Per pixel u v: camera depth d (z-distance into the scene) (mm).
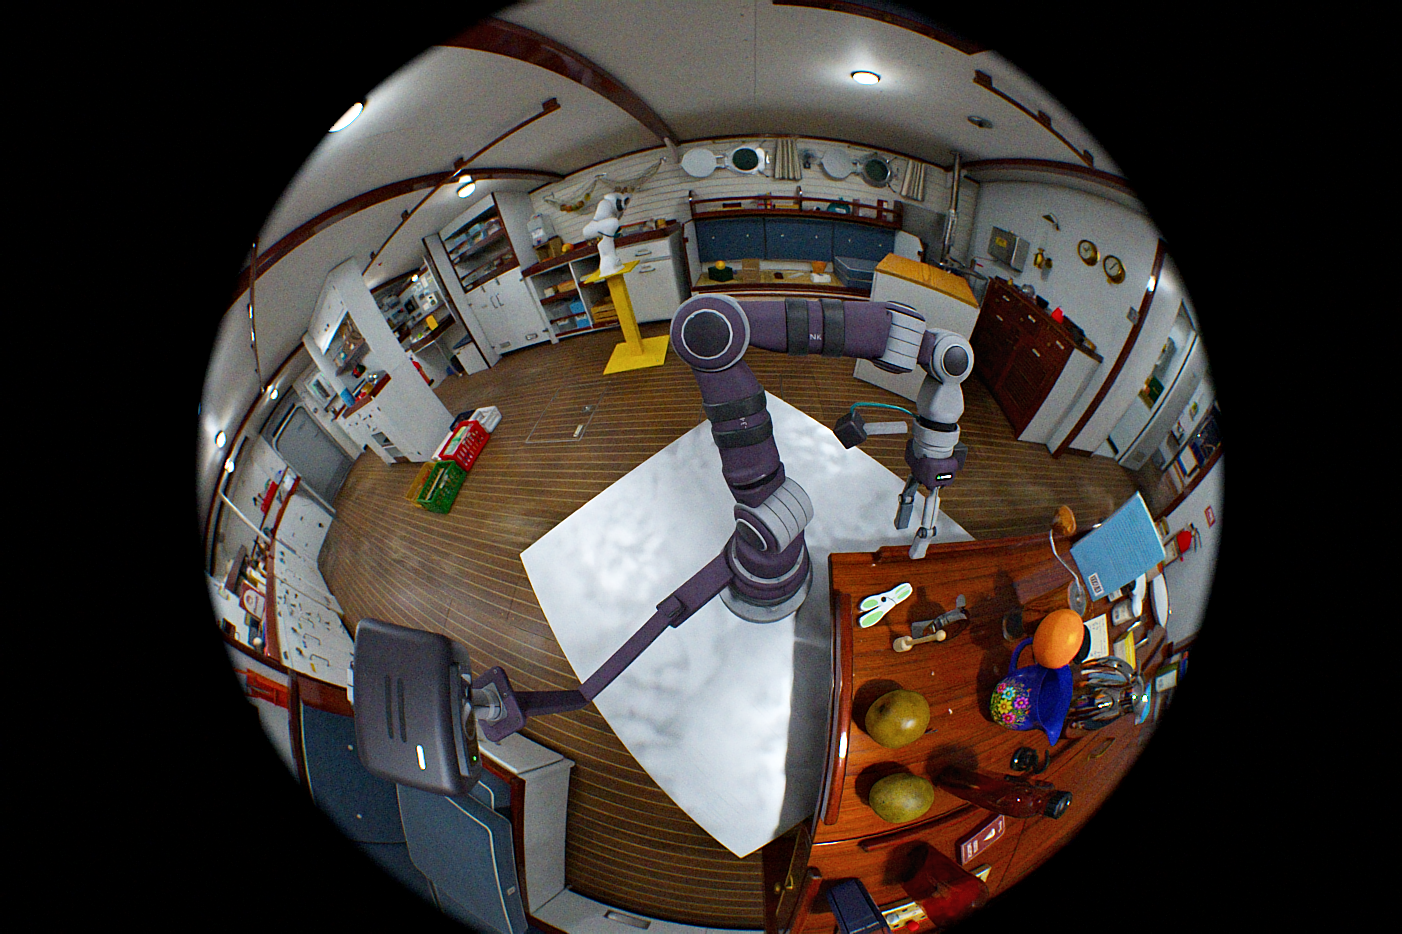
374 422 1400
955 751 181
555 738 750
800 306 175
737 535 343
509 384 2393
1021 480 1131
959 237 1545
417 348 2403
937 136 581
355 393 1301
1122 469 849
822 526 551
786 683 391
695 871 368
